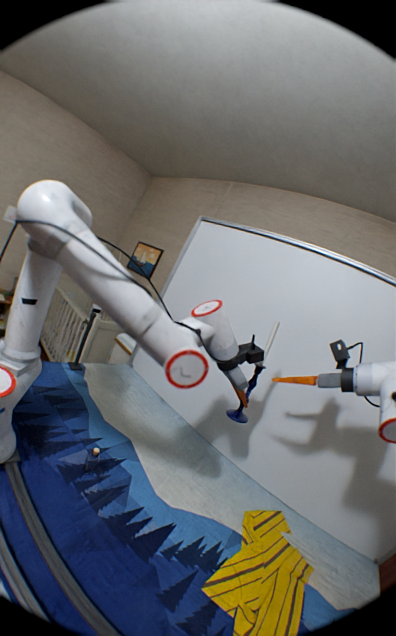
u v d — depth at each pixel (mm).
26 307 407
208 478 691
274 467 736
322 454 647
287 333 810
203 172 1838
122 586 240
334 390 674
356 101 481
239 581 313
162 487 573
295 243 817
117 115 1293
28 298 403
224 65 605
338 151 829
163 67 706
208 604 243
